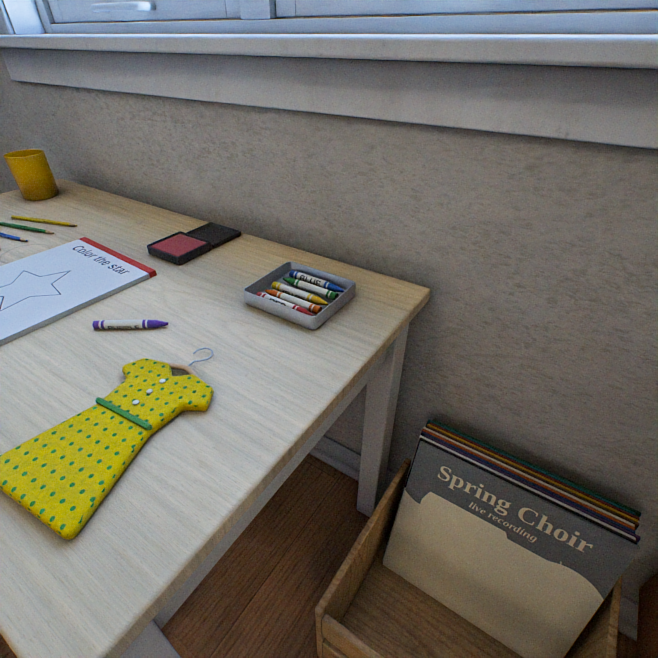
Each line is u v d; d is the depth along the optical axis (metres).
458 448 0.664
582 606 0.603
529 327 0.561
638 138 0.386
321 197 0.644
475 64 0.429
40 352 0.471
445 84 0.454
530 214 0.486
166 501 0.321
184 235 0.700
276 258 0.659
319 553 0.849
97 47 0.676
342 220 0.644
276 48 0.501
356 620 0.733
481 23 0.470
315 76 0.533
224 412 0.395
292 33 0.600
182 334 0.497
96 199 0.893
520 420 0.650
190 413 0.395
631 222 0.435
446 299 0.612
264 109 0.619
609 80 0.377
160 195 0.879
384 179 0.568
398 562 0.781
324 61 0.516
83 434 0.360
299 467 1.015
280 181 0.674
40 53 0.837
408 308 0.540
